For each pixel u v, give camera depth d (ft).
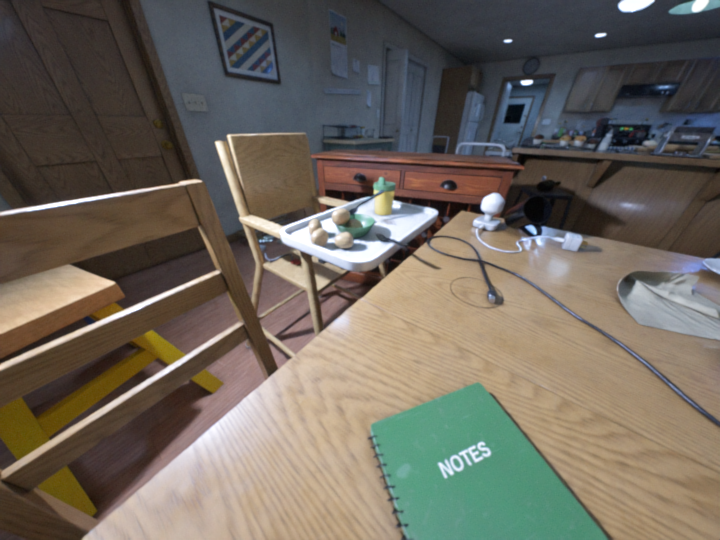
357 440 0.784
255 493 0.666
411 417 0.813
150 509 0.633
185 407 3.197
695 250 5.321
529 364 1.041
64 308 1.806
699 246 5.259
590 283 1.592
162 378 1.360
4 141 3.986
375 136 12.190
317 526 0.612
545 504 0.623
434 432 0.773
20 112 4.038
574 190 6.160
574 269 1.750
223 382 3.519
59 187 4.660
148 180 5.739
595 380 0.975
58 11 4.010
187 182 1.269
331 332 1.197
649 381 0.971
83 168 4.836
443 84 16.155
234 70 6.231
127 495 2.414
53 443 1.055
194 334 4.322
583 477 0.700
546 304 1.398
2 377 0.891
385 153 4.646
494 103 18.780
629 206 5.671
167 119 5.555
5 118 3.923
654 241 5.664
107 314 2.259
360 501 0.654
